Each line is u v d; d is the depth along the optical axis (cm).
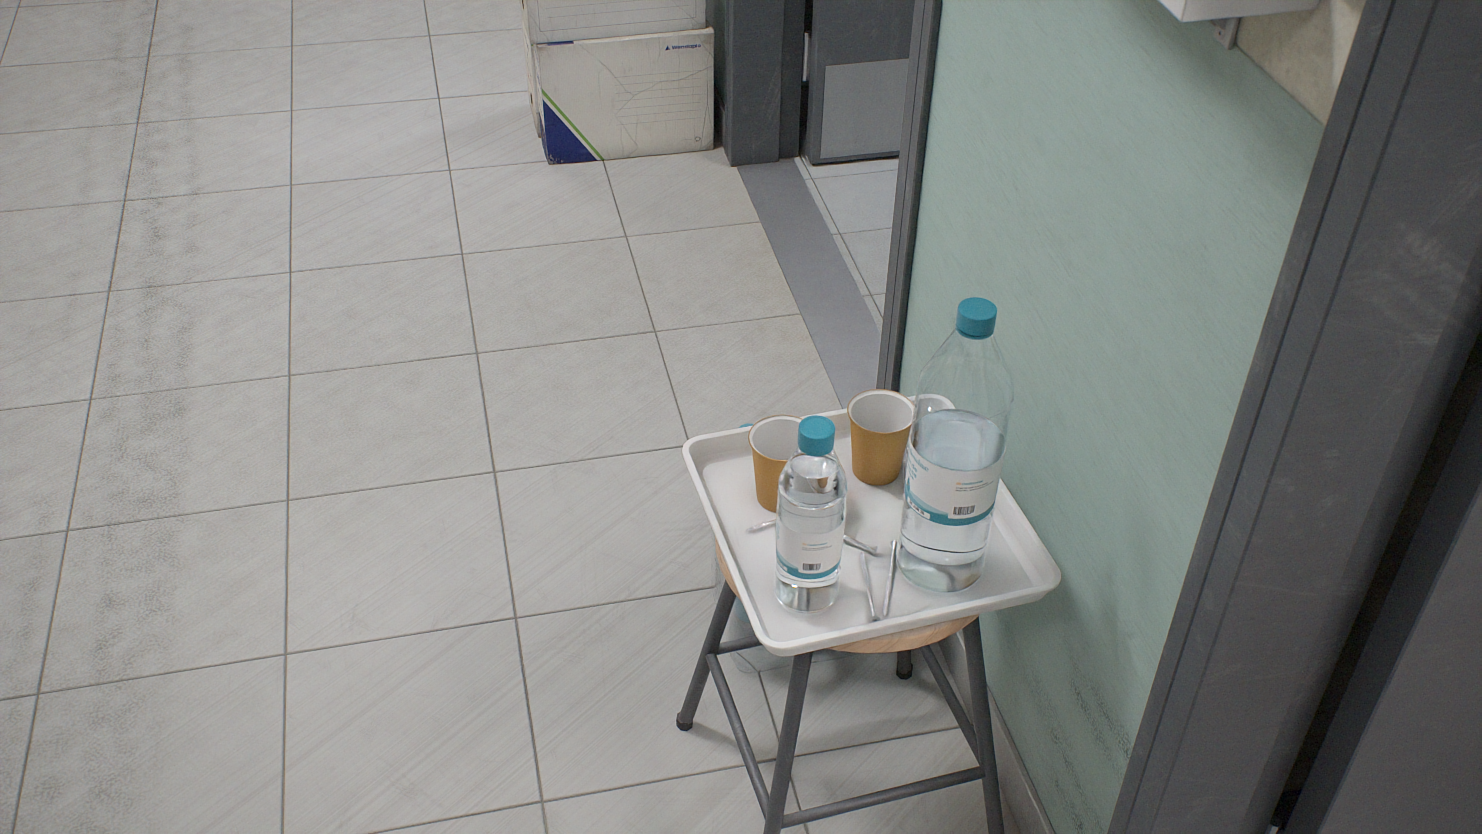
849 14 272.8
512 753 181.9
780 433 150.6
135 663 192.0
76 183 282.1
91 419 229.2
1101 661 146.1
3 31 330.1
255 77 316.6
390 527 212.0
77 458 222.2
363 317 251.0
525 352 244.4
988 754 159.1
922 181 180.6
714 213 278.7
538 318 251.8
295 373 238.9
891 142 292.7
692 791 178.2
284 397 234.1
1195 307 118.2
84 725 184.3
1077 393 143.1
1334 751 133.8
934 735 185.4
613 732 184.7
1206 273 115.8
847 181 288.6
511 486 219.2
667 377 240.0
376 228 272.4
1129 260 128.5
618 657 194.1
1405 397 106.2
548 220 275.7
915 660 194.7
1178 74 116.1
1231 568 115.9
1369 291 98.4
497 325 250.1
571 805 176.4
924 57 170.7
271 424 229.0
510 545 209.7
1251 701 127.3
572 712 187.0
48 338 244.7
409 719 185.7
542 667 192.6
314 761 180.6
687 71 284.6
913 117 177.4
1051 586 139.6
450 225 273.7
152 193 280.0
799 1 273.8
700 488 149.2
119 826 173.2
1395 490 115.1
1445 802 139.9
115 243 266.7
